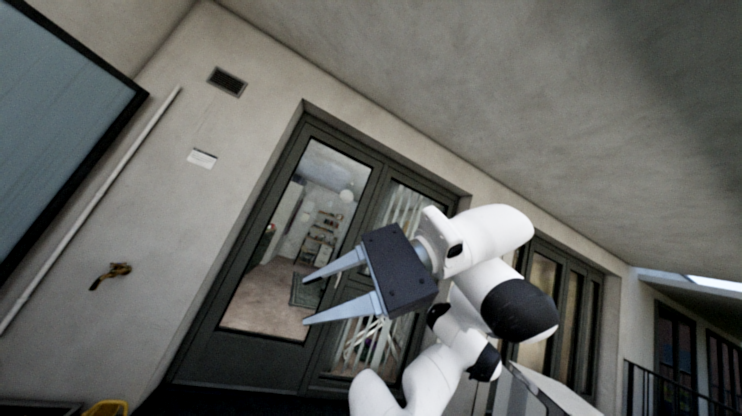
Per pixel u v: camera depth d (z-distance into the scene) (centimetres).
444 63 99.0
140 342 89.9
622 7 61.2
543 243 233.6
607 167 123.8
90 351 84.0
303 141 141.7
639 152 105.9
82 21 74.4
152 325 91.8
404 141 154.2
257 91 118.2
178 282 96.7
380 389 40.5
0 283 74.0
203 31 110.8
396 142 151.4
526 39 77.6
